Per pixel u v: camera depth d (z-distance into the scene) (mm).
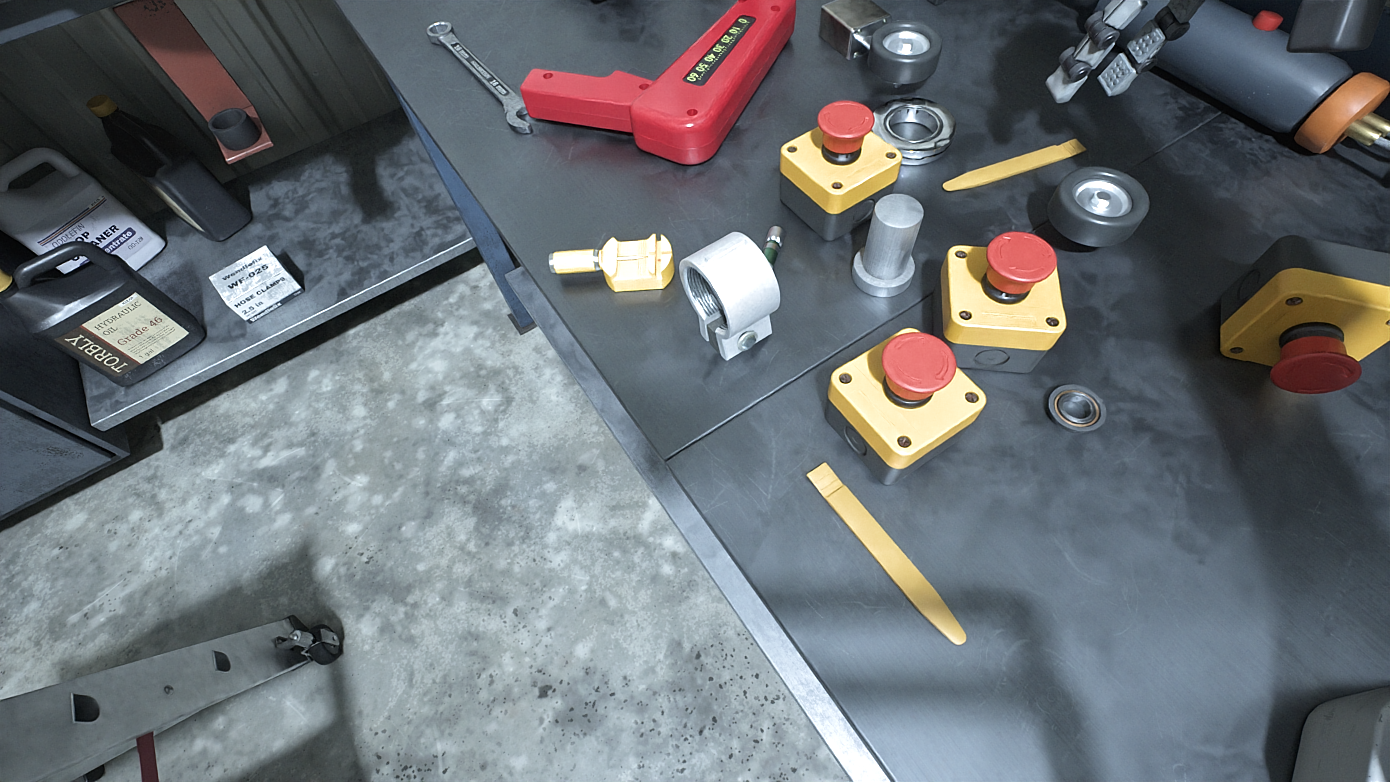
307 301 1427
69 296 1179
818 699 975
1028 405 424
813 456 416
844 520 390
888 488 402
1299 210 492
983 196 518
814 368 449
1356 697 316
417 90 632
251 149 980
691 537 1111
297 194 1601
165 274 1493
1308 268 383
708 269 395
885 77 559
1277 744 324
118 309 1228
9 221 1286
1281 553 369
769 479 410
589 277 501
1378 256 387
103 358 1263
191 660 925
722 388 445
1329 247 392
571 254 483
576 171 561
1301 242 395
